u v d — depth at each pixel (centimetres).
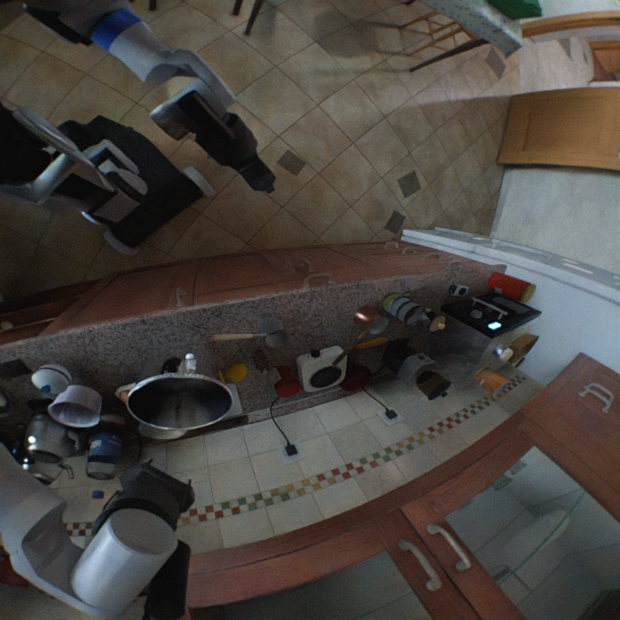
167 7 36.9
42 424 46.1
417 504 33.8
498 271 95.1
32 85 39.2
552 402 50.8
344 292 68.6
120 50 13.5
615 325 56.8
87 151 55.9
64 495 48.2
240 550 27.3
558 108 87.3
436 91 103.2
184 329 57.0
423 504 33.6
